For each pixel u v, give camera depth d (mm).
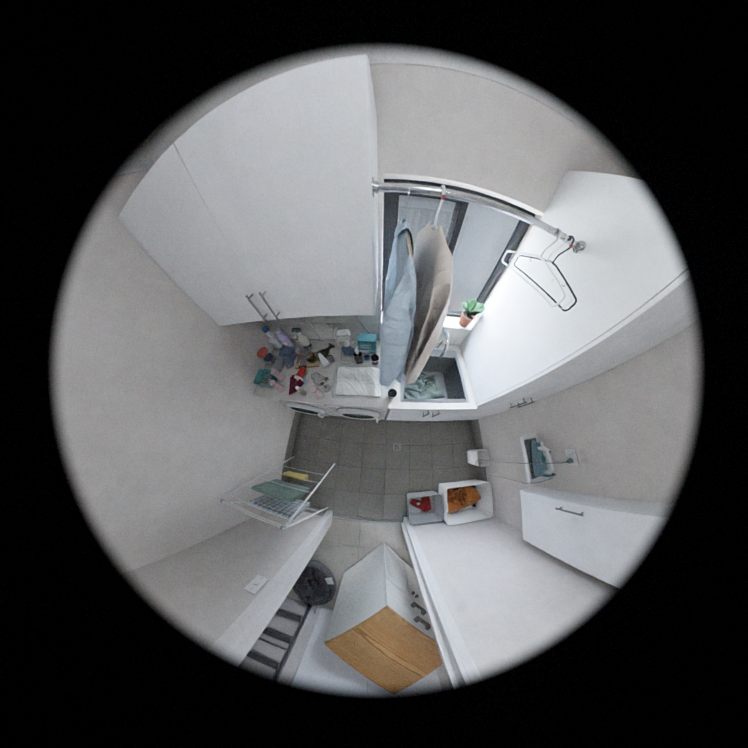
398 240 347
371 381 1018
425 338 454
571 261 259
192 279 375
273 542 587
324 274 456
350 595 537
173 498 299
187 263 308
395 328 410
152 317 294
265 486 825
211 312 569
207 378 620
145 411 276
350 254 392
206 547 316
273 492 771
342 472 1454
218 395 696
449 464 1461
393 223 584
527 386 569
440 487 1273
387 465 1495
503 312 684
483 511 1048
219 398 703
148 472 231
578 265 239
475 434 1587
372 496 1317
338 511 1224
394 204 499
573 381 482
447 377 1291
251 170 149
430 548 689
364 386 1023
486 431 1399
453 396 1152
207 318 586
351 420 1776
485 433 1410
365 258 404
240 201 205
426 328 419
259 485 804
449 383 1243
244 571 301
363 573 733
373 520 1178
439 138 191
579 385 505
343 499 1296
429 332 438
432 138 196
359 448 1599
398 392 1018
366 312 619
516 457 920
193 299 469
